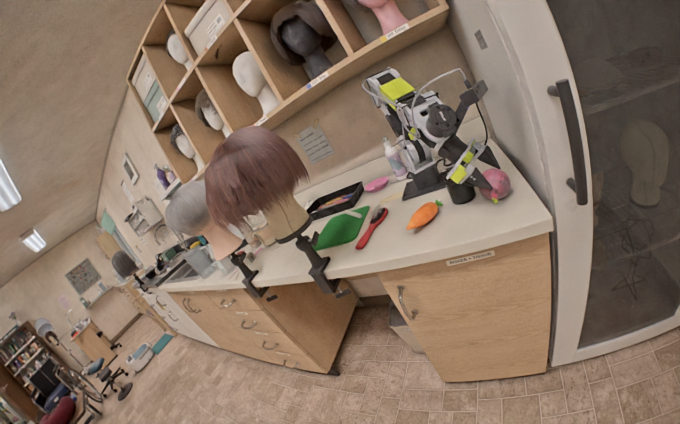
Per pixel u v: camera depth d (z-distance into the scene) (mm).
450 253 456
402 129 649
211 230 708
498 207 462
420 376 947
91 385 1684
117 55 1037
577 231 378
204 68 836
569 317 474
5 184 804
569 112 259
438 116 432
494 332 563
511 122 504
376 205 828
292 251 841
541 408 532
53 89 789
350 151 1081
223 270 965
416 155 673
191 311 1349
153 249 2713
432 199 656
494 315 533
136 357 2172
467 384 795
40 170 1200
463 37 588
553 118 316
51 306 2440
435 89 833
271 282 736
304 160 1189
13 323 1645
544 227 359
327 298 1311
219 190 445
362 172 1089
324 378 1183
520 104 382
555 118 314
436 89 831
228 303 1057
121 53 1050
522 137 457
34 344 1796
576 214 366
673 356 288
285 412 1048
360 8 661
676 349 293
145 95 1012
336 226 830
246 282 778
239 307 1026
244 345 1351
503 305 508
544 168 381
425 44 765
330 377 1174
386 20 602
